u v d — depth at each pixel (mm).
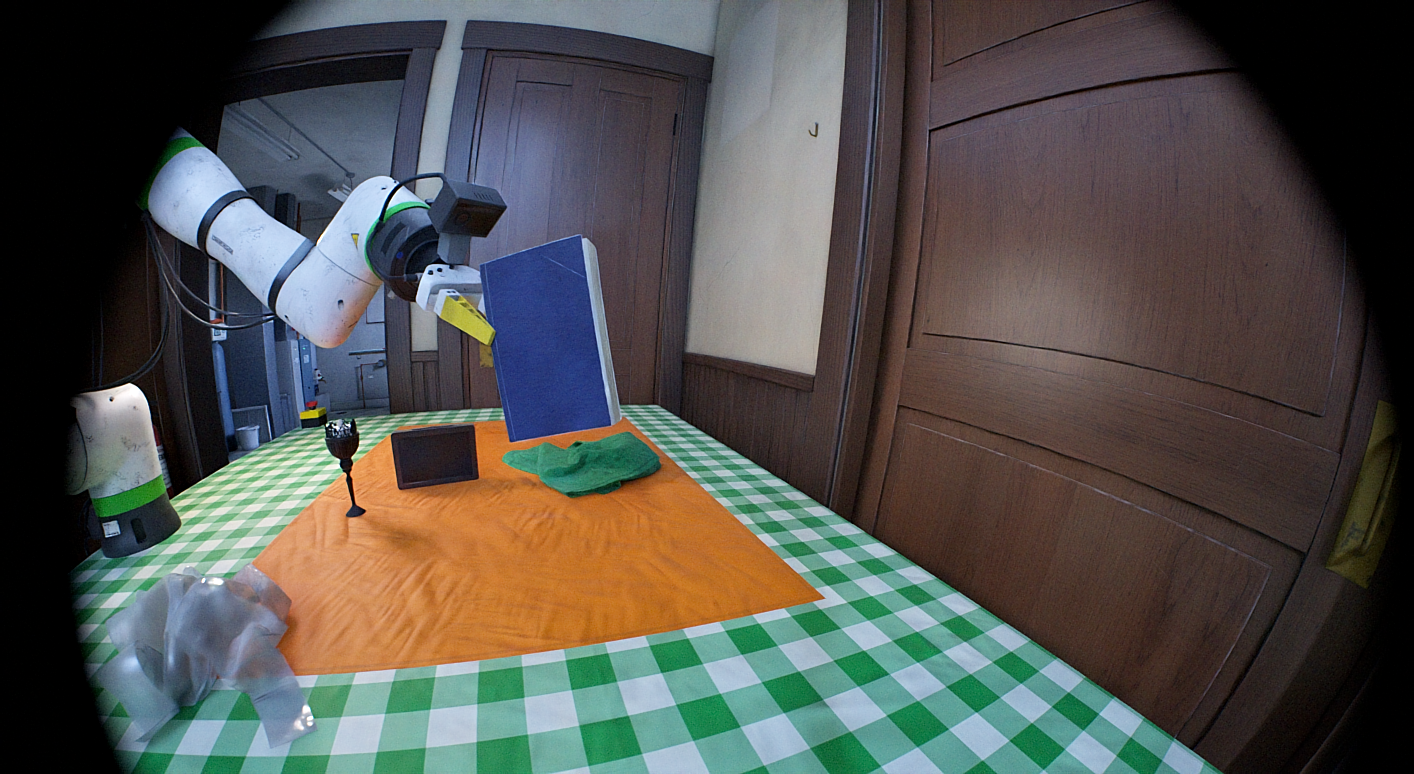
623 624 407
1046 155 448
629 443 827
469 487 697
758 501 760
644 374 1697
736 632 415
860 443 891
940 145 615
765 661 378
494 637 362
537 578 463
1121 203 376
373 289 424
